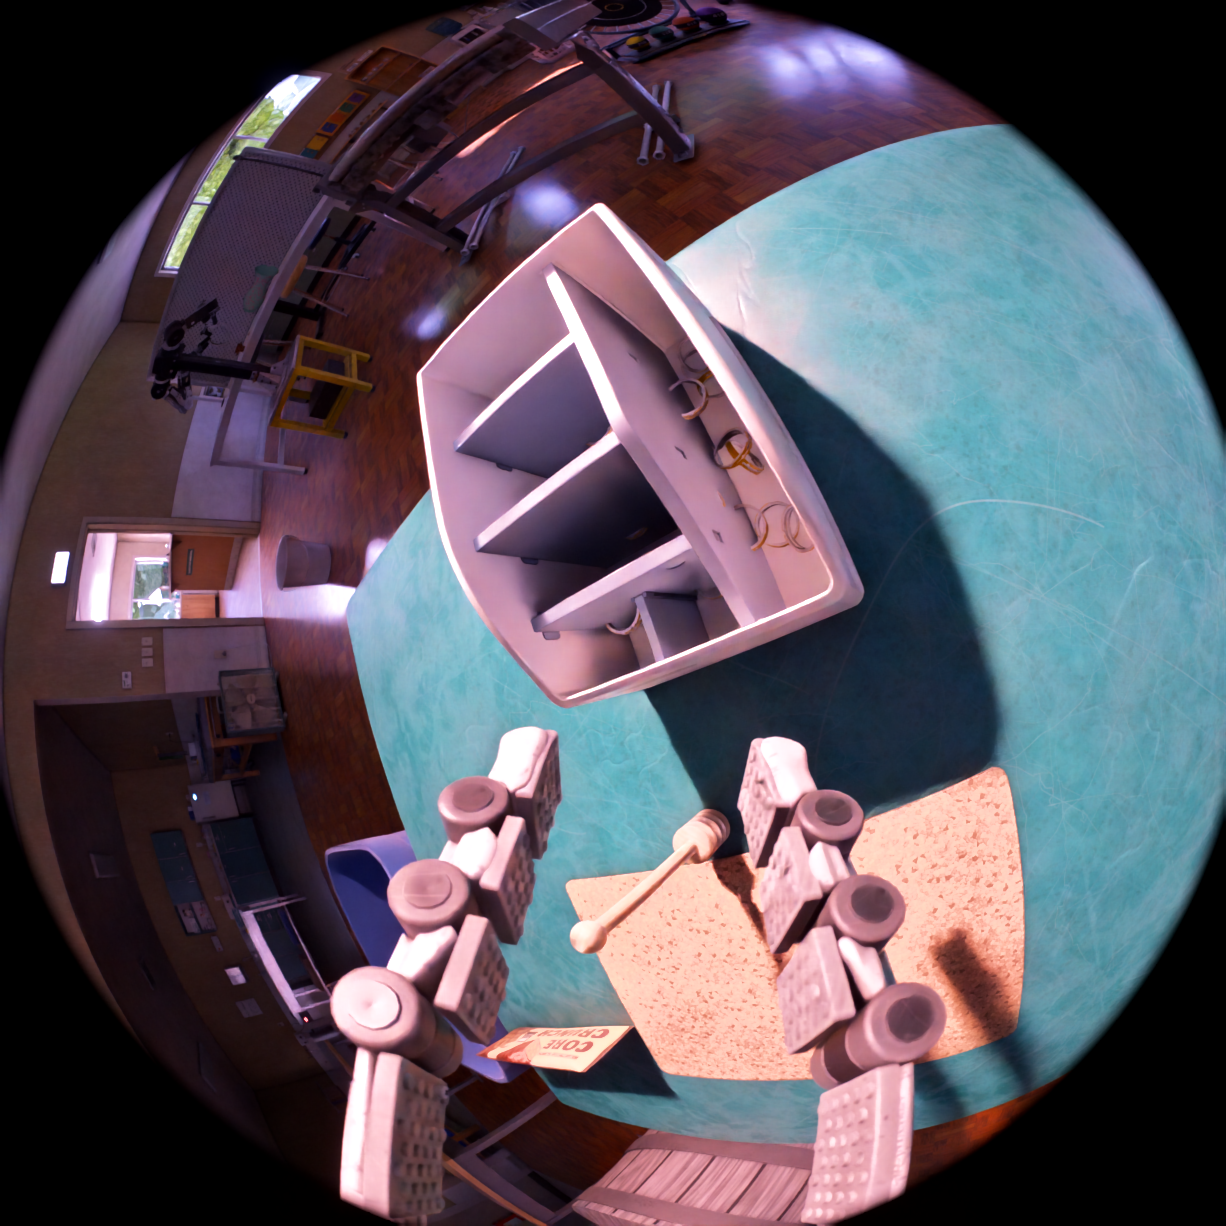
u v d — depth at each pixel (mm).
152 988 1223
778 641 195
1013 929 113
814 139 585
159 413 2450
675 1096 219
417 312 1599
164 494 2473
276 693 2756
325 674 2069
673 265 217
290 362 1432
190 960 2718
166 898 3007
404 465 1542
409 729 377
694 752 220
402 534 379
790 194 167
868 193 138
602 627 216
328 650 2025
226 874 3850
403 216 1051
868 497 169
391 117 497
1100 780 99
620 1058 250
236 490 3200
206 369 1152
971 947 125
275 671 2862
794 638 191
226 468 3143
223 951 3333
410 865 65
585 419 192
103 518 1814
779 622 131
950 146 85
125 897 1923
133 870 2715
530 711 284
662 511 193
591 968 263
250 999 3144
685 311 103
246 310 1344
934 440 149
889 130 438
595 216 125
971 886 133
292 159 800
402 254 1843
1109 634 102
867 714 171
